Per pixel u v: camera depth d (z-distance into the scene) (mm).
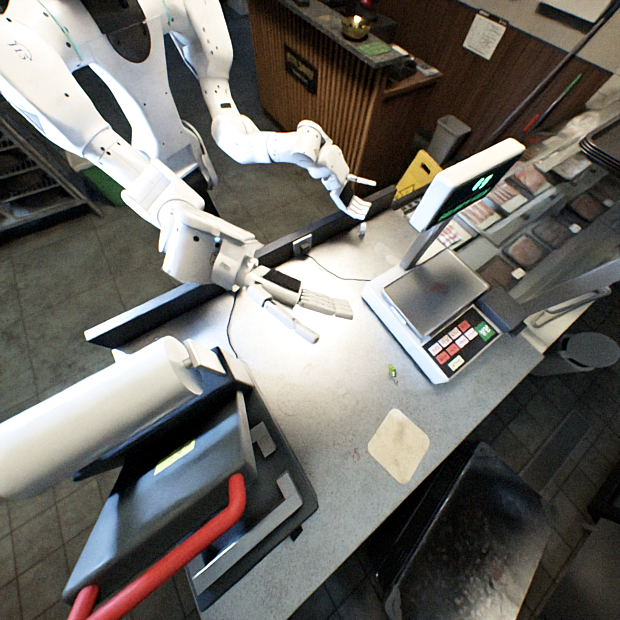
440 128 2362
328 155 695
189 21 589
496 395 769
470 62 2117
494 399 764
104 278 1784
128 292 1747
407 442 693
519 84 1930
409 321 729
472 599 917
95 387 307
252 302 858
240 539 496
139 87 586
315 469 655
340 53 1507
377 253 987
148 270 1835
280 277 367
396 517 1231
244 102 2906
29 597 1081
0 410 1384
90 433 294
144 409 315
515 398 1588
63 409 293
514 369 810
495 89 2067
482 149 2370
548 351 1500
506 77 1973
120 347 763
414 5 2253
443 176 459
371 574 1181
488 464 1114
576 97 1720
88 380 320
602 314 1910
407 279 805
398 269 844
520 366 816
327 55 1611
